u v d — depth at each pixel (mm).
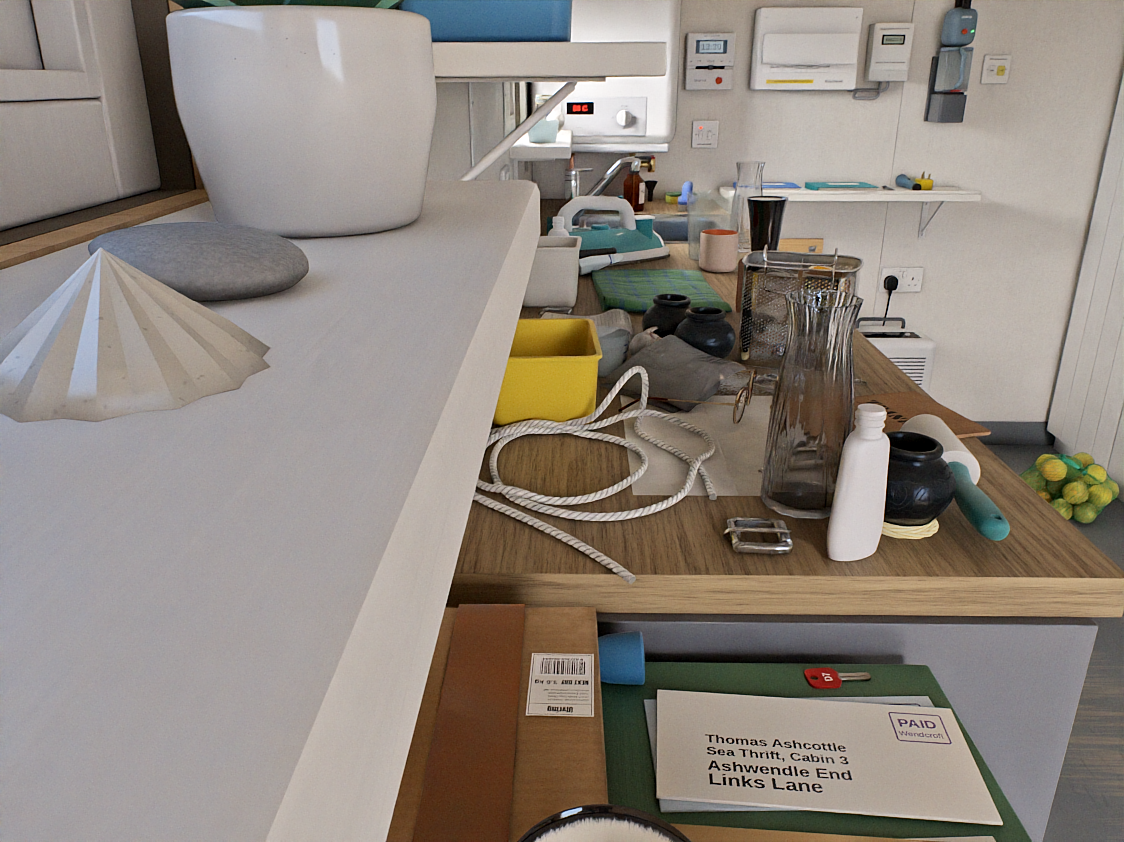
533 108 2683
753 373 1097
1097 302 2963
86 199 339
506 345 240
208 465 115
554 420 1041
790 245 3063
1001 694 761
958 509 847
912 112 2914
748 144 2960
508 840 445
